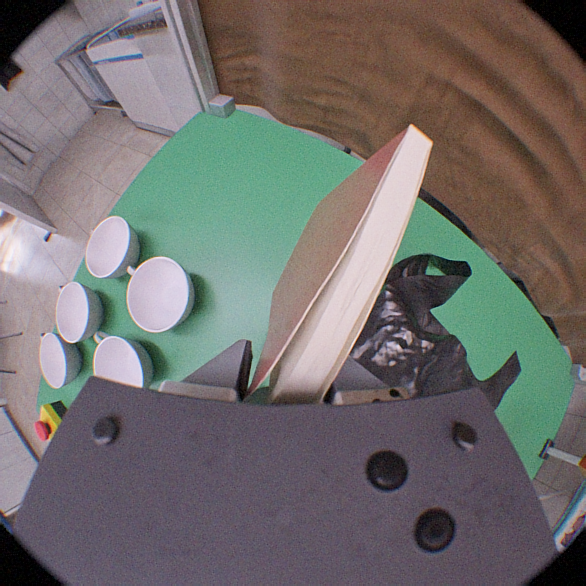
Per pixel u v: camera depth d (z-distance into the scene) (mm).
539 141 125
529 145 141
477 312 325
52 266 1007
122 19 451
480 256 340
